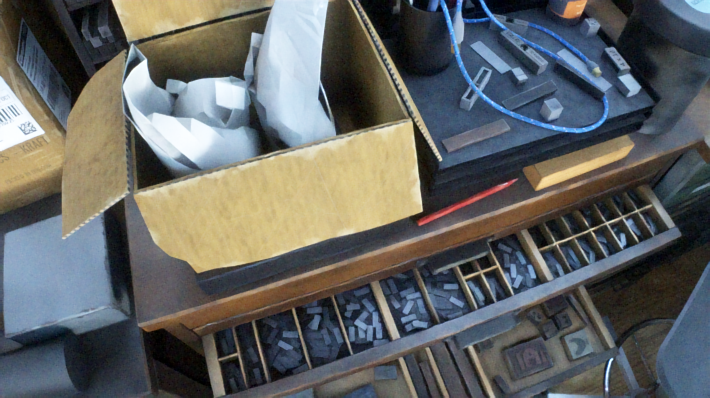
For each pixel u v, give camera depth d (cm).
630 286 171.0
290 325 71.3
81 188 41.4
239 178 39.3
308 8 42.4
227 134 42.7
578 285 73.7
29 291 56.3
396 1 62.2
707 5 53.5
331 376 65.2
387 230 59.2
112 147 41.3
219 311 62.1
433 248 69.1
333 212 43.2
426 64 57.1
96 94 46.4
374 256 60.4
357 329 71.2
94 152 42.5
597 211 79.2
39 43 61.8
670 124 67.8
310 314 72.3
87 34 51.7
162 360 69.4
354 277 68.0
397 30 62.0
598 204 80.5
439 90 57.8
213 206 39.8
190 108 43.7
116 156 40.5
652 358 156.1
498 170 58.1
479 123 55.0
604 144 64.3
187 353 83.7
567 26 64.5
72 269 58.0
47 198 71.3
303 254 56.4
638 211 78.8
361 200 43.4
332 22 53.6
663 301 167.3
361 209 43.8
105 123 43.4
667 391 84.1
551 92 56.5
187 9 47.0
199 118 43.5
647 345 158.7
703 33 51.3
